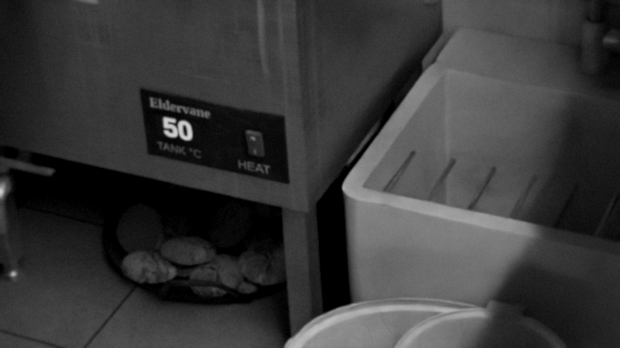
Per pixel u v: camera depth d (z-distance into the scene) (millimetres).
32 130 2375
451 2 2598
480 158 2562
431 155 2515
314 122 2192
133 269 2561
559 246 2129
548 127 2478
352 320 2126
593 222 2537
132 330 2521
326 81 2203
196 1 2119
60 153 2377
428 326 2052
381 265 2278
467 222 2172
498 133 2522
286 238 2325
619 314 2150
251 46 2122
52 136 2365
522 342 2051
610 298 2141
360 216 2244
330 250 2614
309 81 2147
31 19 2257
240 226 2654
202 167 2274
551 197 2545
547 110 2462
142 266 2563
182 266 2616
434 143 2518
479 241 2180
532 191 2554
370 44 2331
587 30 2435
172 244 2577
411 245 2235
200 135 2237
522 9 2550
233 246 2684
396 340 2155
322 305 2549
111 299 2587
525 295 2199
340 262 2638
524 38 2565
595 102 2419
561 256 2137
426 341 2051
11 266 2627
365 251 2276
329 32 2179
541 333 2029
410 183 2447
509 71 2485
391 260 2265
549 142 2492
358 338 2143
